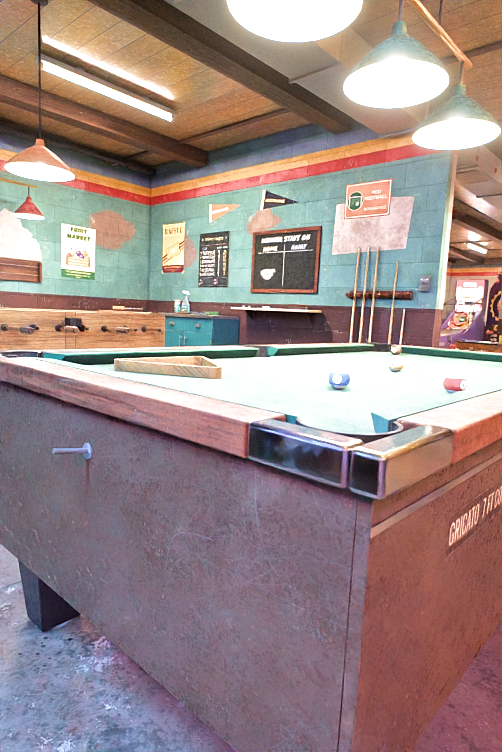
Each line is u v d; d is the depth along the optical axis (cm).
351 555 56.7
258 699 68.5
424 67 166.5
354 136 434.9
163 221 622.1
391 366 173.0
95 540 96.4
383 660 61.9
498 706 122.2
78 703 116.9
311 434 58.2
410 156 402.0
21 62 373.0
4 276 514.9
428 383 146.3
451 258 1385.3
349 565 57.0
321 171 460.2
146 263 644.8
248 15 133.5
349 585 57.2
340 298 455.2
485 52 324.4
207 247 569.7
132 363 138.5
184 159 544.4
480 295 1320.0
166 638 82.4
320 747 61.6
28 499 116.6
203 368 133.5
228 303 553.7
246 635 69.3
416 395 121.5
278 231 496.5
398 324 418.5
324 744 61.2
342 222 448.6
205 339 524.2
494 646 145.0
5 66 380.5
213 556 73.0
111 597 93.7
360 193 434.3
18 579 167.9
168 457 78.8
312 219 470.4
